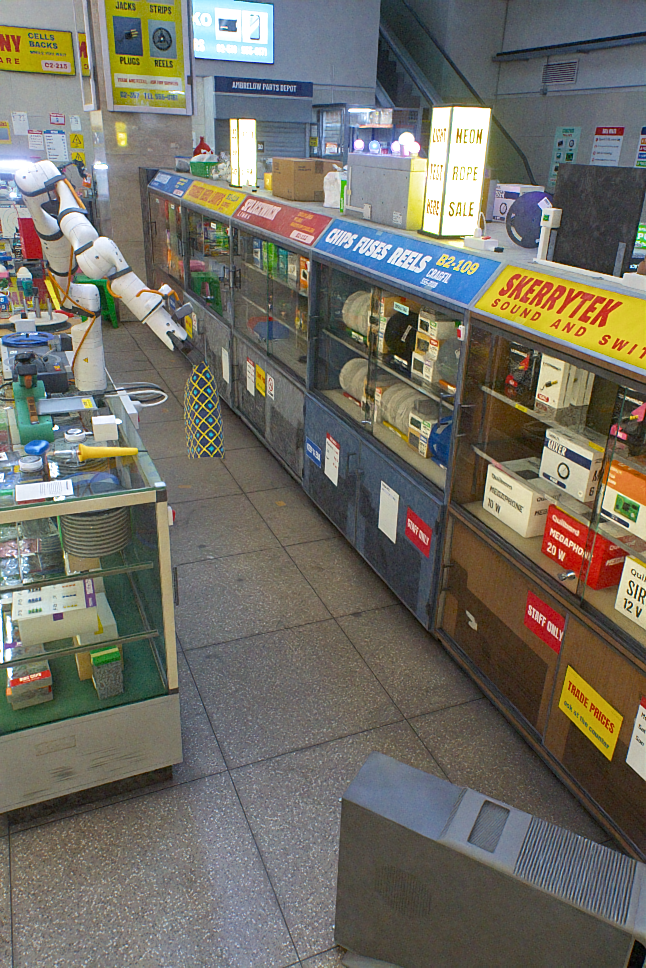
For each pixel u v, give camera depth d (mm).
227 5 11441
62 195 1921
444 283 2437
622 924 1323
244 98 11475
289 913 1832
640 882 1392
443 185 2623
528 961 1464
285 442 4067
